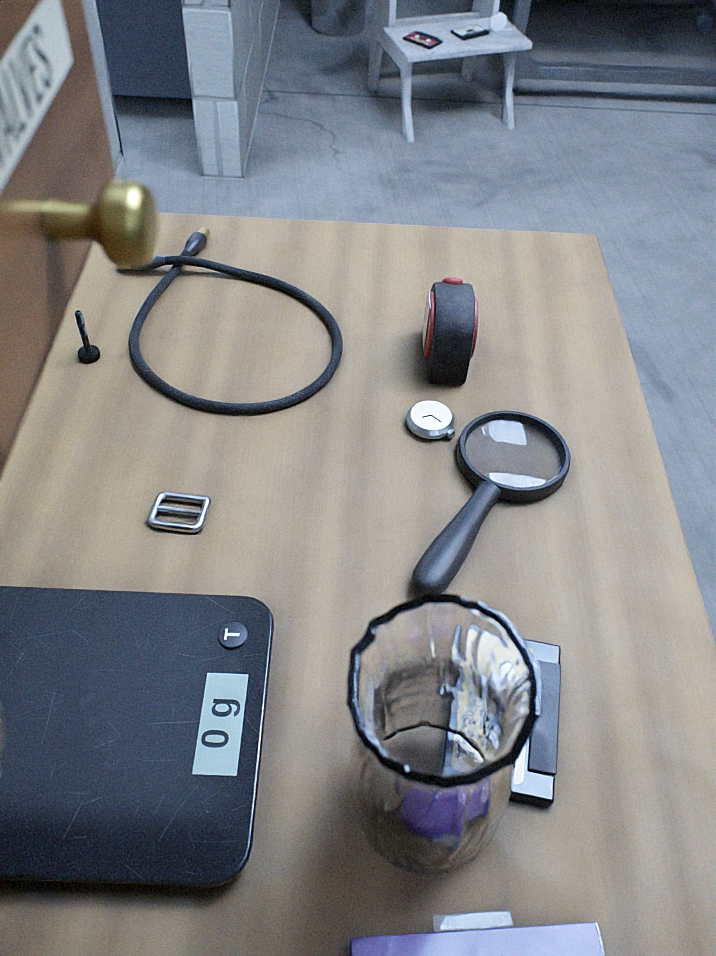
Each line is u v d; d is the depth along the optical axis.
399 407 0.667
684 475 1.710
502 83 2.841
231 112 2.228
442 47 2.417
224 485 0.607
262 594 0.548
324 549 0.574
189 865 0.422
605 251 2.219
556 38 3.103
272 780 0.469
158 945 0.414
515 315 0.749
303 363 0.696
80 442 0.628
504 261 0.802
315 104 2.686
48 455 0.619
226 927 0.420
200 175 2.379
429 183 2.403
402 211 2.302
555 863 0.447
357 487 0.611
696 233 2.293
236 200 2.303
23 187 0.181
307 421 0.653
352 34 3.037
